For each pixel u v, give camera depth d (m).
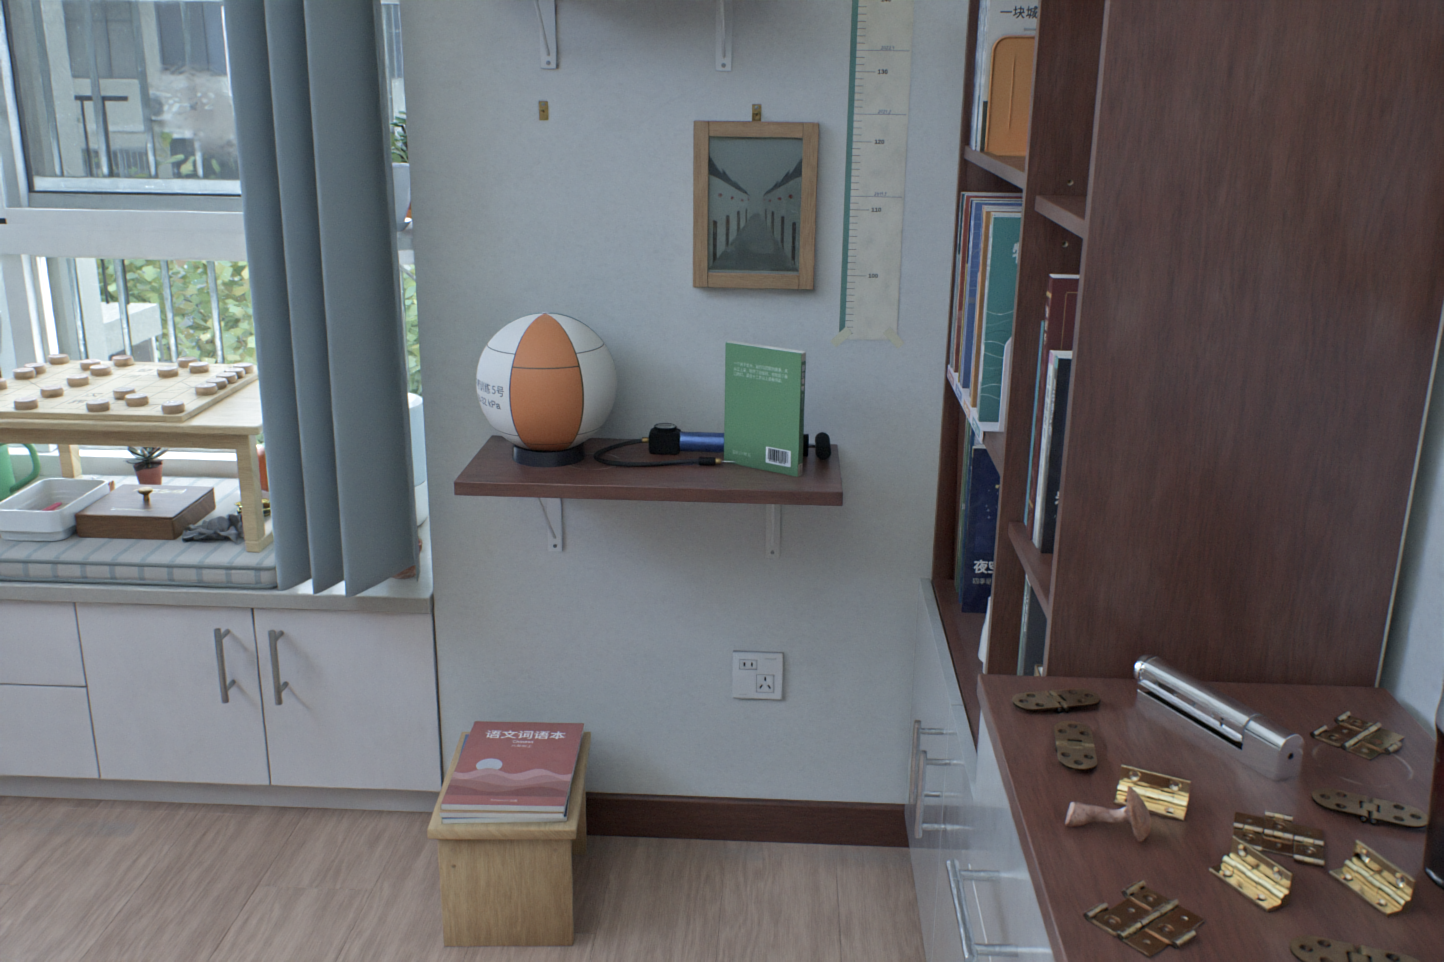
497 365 1.890
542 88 1.958
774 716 2.250
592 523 2.161
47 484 2.439
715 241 2.001
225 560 2.219
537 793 1.990
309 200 1.913
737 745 2.270
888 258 2.007
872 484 2.117
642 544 2.167
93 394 2.293
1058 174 1.367
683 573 2.179
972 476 1.924
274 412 1.981
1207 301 1.094
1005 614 1.517
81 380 2.347
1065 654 1.195
